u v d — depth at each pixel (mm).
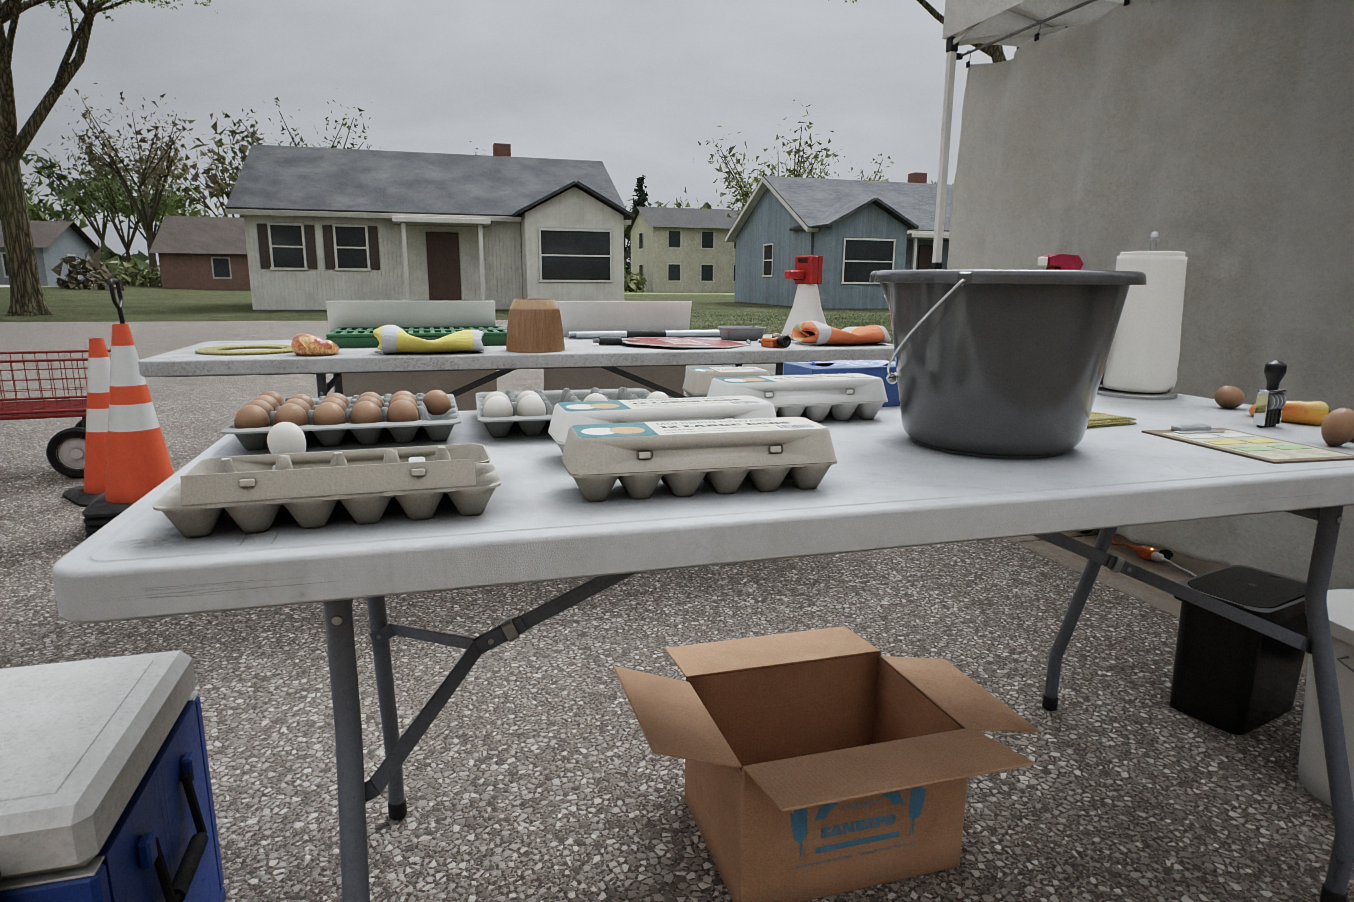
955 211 3717
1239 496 972
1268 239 2387
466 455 963
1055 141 3166
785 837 1259
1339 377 2172
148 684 1074
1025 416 1039
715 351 2695
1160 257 1595
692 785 1484
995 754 1214
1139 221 2783
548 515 803
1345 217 2134
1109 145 2867
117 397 3069
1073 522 908
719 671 1506
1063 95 3107
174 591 661
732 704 1527
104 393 3545
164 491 881
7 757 906
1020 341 1005
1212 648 1800
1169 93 2647
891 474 985
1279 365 1303
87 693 1046
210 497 708
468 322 3168
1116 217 2873
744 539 797
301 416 1096
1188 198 2552
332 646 863
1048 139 3195
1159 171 2686
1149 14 2715
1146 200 2748
